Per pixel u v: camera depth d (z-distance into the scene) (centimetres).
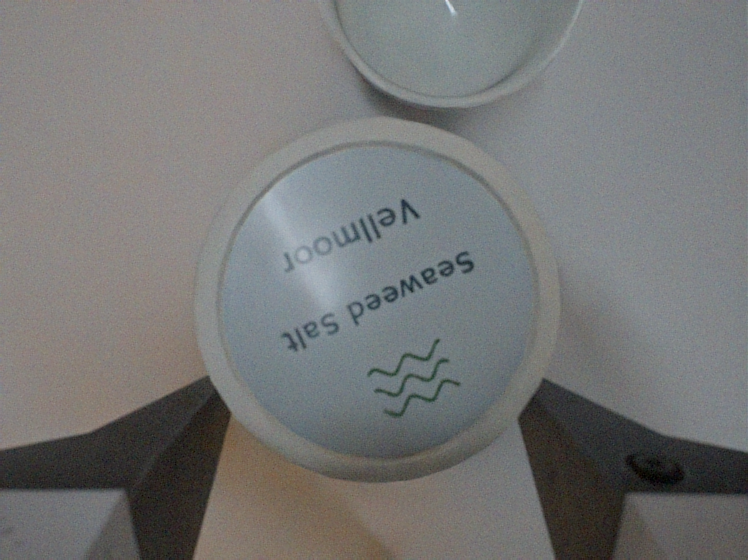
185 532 10.1
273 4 17.8
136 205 18.1
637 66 18.4
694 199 18.8
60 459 8.7
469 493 19.2
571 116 18.4
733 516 7.1
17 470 8.4
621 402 19.2
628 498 7.5
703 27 18.4
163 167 18.0
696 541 6.8
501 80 14.7
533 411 11.7
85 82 17.7
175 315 18.3
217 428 12.1
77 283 18.1
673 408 19.2
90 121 17.8
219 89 17.9
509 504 19.2
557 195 18.6
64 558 6.6
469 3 16.8
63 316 18.2
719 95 18.6
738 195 18.8
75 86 17.7
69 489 8.0
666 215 18.8
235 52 17.9
